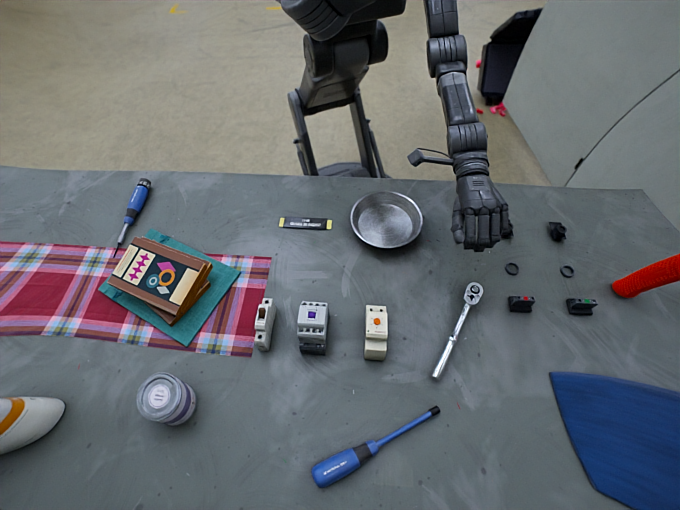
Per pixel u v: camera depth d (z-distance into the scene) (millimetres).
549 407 563
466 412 568
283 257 752
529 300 638
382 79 2560
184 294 648
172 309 636
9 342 673
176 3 3575
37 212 860
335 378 610
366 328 588
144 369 630
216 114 2418
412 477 519
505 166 2025
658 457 535
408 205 783
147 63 2898
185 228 807
